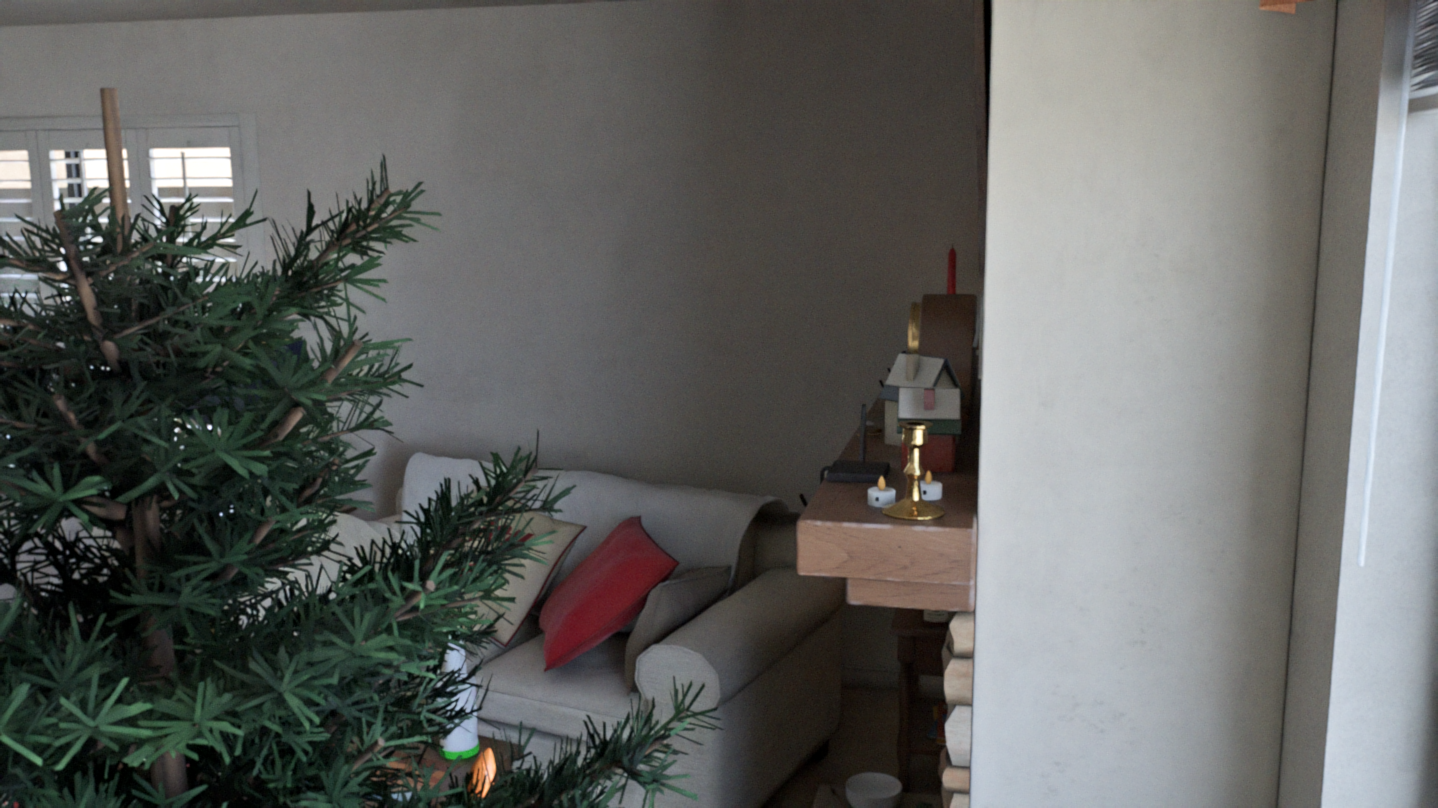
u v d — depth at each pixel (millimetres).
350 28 4633
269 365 624
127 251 634
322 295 811
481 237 4660
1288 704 1591
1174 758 1650
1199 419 1570
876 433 2184
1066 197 1560
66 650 676
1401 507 1344
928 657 3717
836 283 4398
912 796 3450
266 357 628
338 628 695
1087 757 1675
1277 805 1634
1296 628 1562
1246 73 1491
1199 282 1543
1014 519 1643
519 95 4535
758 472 4578
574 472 4102
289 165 4781
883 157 4289
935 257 4308
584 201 4549
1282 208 1508
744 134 4380
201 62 4789
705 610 3692
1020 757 1696
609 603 3504
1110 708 1657
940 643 3702
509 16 4493
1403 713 1380
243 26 4725
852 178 4324
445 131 4620
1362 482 1349
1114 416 1592
